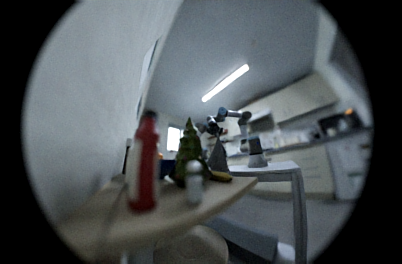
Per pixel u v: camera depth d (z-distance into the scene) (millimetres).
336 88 619
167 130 2610
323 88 804
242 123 682
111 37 78
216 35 817
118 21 71
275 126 1701
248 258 237
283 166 310
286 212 653
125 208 98
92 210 68
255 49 925
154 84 1540
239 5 493
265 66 1152
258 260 204
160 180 329
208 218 114
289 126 1446
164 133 2406
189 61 1169
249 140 522
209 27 732
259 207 935
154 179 126
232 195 169
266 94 1812
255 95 1882
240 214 879
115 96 185
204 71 1350
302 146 907
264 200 1086
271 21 562
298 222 157
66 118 54
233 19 629
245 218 777
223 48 973
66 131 56
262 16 541
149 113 176
